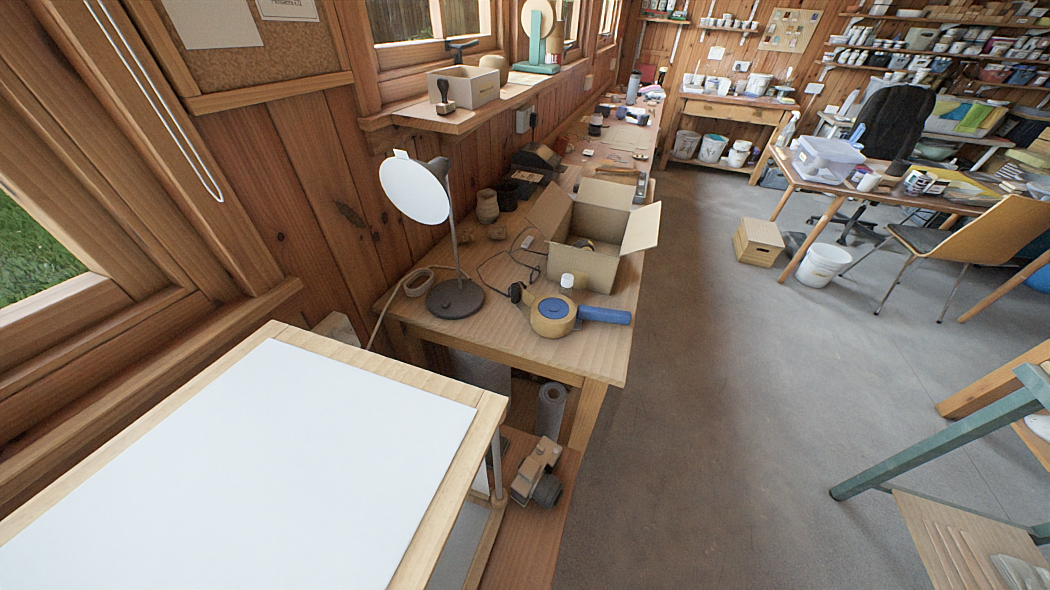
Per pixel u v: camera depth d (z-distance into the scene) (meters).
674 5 3.586
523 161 1.369
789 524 1.313
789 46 3.501
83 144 0.359
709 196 3.637
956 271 2.780
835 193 2.014
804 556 1.238
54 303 0.387
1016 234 1.827
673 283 2.434
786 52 3.546
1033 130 3.135
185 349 0.463
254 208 0.518
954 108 3.045
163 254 0.447
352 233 0.717
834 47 3.415
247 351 0.442
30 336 0.376
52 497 0.309
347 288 0.748
